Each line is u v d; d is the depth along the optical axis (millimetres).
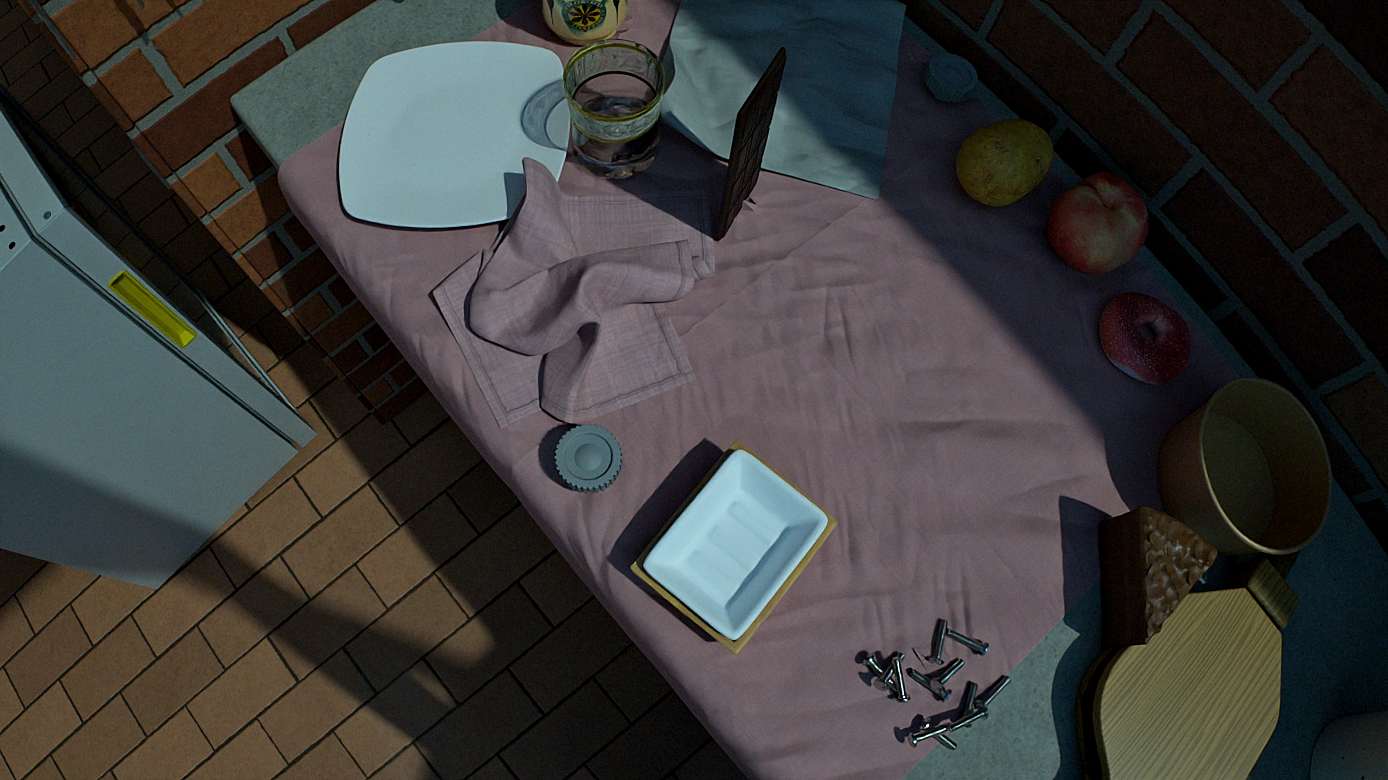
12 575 1526
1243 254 619
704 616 580
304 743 1467
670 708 1490
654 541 603
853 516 647
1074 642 626
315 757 1462
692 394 667
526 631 1518
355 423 1601
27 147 804
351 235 695
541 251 670
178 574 1532
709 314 682
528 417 661
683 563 615
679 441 659
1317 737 606
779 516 619
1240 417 652
